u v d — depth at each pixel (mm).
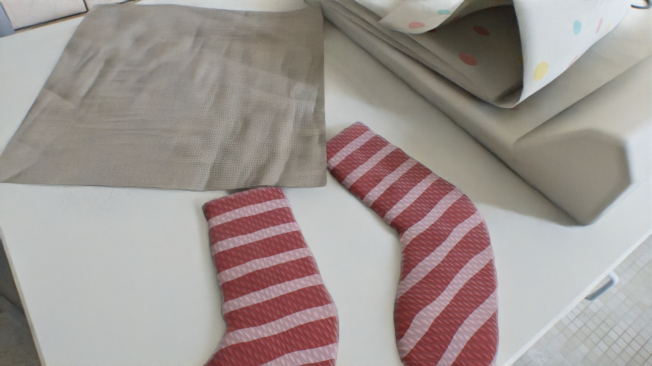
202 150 363
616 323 1249
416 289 291
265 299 279
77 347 260
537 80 346
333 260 308
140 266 296
